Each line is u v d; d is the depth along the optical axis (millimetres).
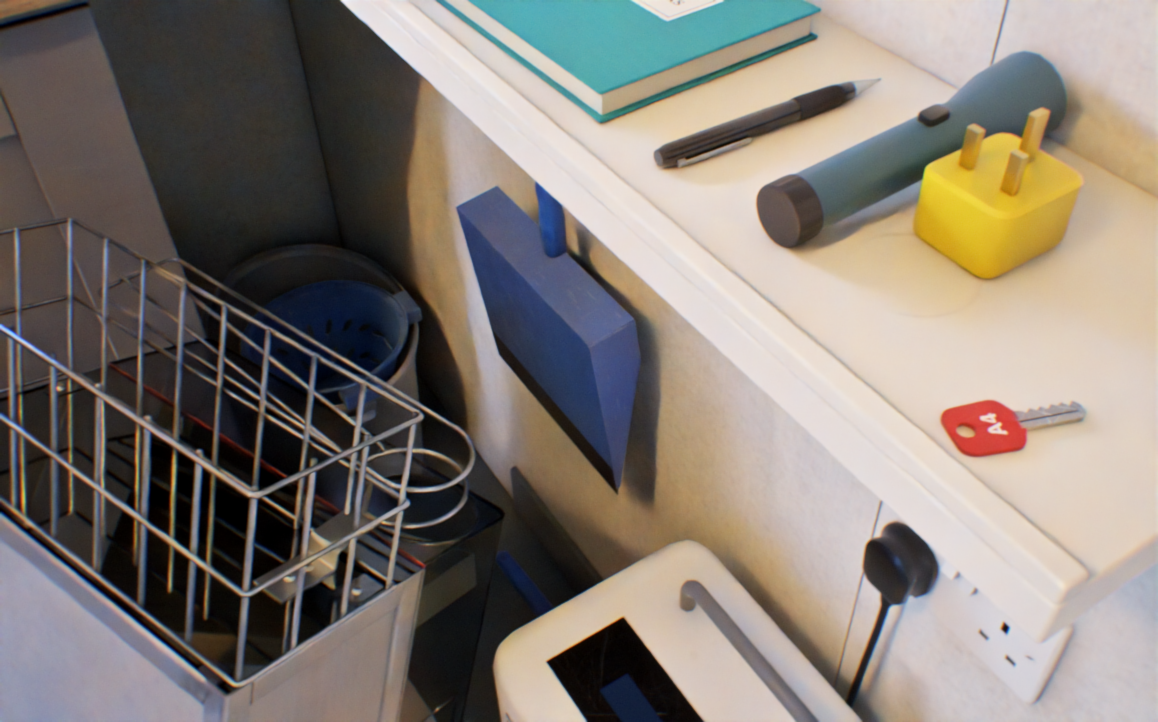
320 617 743
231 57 1601
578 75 542
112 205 994
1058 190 428
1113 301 429
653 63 548
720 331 439
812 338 419
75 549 756
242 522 819
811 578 890
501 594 1460
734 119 519
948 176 437
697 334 900
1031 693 680
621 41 567
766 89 560
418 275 1562
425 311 1604
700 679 829
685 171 507
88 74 916
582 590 1425
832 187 449
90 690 781
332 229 1875
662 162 504
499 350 1196
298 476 631
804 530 870
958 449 374
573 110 552
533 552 1509
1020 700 708
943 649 763
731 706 812
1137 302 428
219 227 1753
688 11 589
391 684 840
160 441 892
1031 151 438
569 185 511
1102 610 610
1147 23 453
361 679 804
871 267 450
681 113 546
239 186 1730
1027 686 681
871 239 464
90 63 912
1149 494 357
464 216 1044
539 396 1137
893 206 481
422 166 1357
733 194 492
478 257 1075
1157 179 477
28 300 1010
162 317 1091
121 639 737
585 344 904
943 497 354
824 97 534
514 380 1365
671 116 544
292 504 851
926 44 563
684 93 560
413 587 808
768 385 423
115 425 900
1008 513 341
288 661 706
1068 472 365
